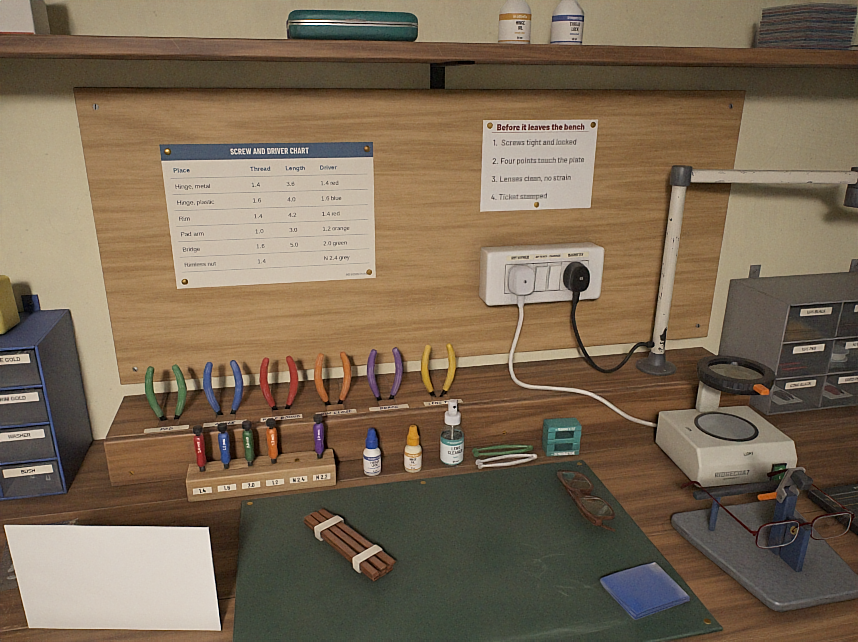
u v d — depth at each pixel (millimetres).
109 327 1016
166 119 927
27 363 934
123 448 927
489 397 1055
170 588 679
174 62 918
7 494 917
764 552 795
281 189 991
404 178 1026
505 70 1020
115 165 932
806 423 1132
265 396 1001
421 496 918
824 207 1226
